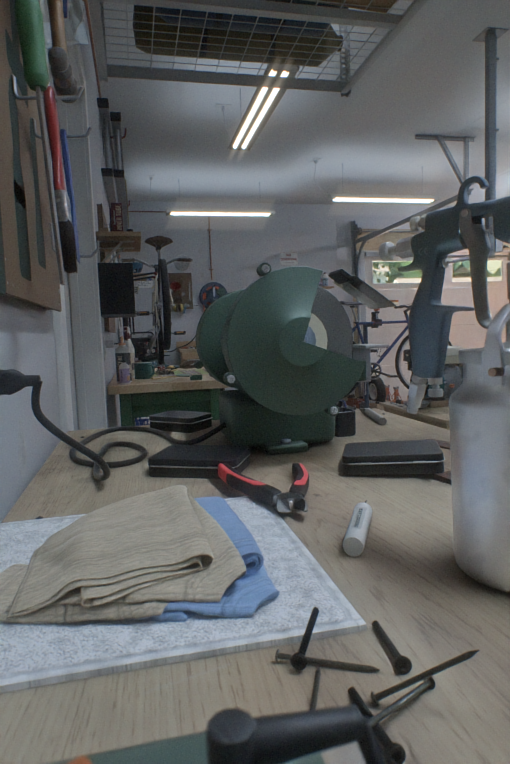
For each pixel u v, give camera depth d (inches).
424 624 11.60
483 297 14.17
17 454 25.79
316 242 275.17
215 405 95.59
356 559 14.99
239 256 266.79
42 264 30.25
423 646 10.80
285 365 24.58
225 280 266.19
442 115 164.34
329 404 25.49
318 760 4.36
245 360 24.36
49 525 18.25
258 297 24.26
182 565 12.53
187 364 126.73
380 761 3.96
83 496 21.98
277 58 92.60
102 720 9.06
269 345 24.48
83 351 82.82
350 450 24.54
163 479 24.11
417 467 22.65
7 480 23.62
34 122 29.50
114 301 88.16
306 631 10.87
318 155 197.55
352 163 208.68
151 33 85.60
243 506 19.45
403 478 22.81
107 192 145.26
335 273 25.73
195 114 156.54
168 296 137.82
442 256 15.08
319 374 25.16
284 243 271.42
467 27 116.14
